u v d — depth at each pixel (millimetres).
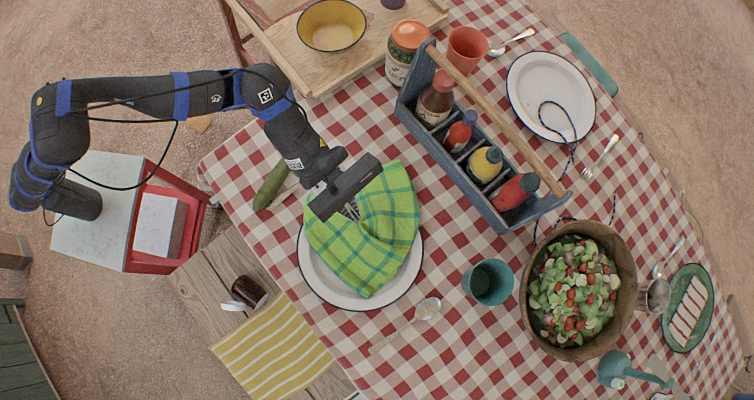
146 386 1487
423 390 798
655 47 1805
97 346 1513
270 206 867
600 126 906
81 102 418
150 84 476
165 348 1522
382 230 787
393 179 855
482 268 836
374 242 780
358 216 784
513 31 953
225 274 1135
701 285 814
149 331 1534
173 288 1570
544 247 787
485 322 824
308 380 1080
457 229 860
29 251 1568
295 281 838
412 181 879
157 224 1297
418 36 758
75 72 1774
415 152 891
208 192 1644
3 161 1685
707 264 833
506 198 732
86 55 1792
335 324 823
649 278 835
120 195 939
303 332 1106
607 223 861
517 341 815
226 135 1689
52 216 1625
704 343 793
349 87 919
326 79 898
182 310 1554
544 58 918
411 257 832
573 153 874
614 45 1793
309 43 888
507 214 856
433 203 870
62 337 1514
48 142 377
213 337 1101
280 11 1172
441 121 837
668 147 1687
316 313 826
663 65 1782
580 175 870
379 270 822
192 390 1490
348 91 917
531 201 826
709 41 1847
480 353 812
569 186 877
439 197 873
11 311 1376
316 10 888
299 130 637
